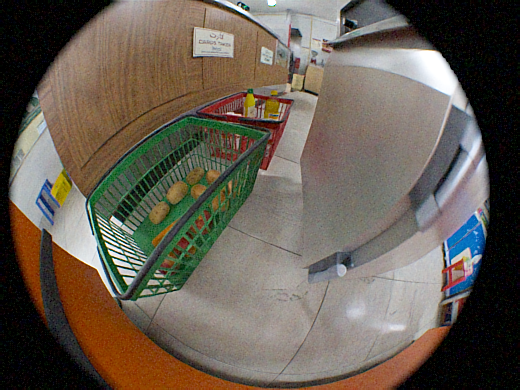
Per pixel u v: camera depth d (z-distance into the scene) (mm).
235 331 226
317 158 275
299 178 547
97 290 96
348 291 276
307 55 1860
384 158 77
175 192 413
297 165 598
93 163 175
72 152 82
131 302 211
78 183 132
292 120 958
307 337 202
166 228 358
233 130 359
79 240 249
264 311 265
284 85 1488
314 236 226
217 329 225
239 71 568
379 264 114
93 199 185
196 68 339
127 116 224
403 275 237
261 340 209
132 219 390
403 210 61
